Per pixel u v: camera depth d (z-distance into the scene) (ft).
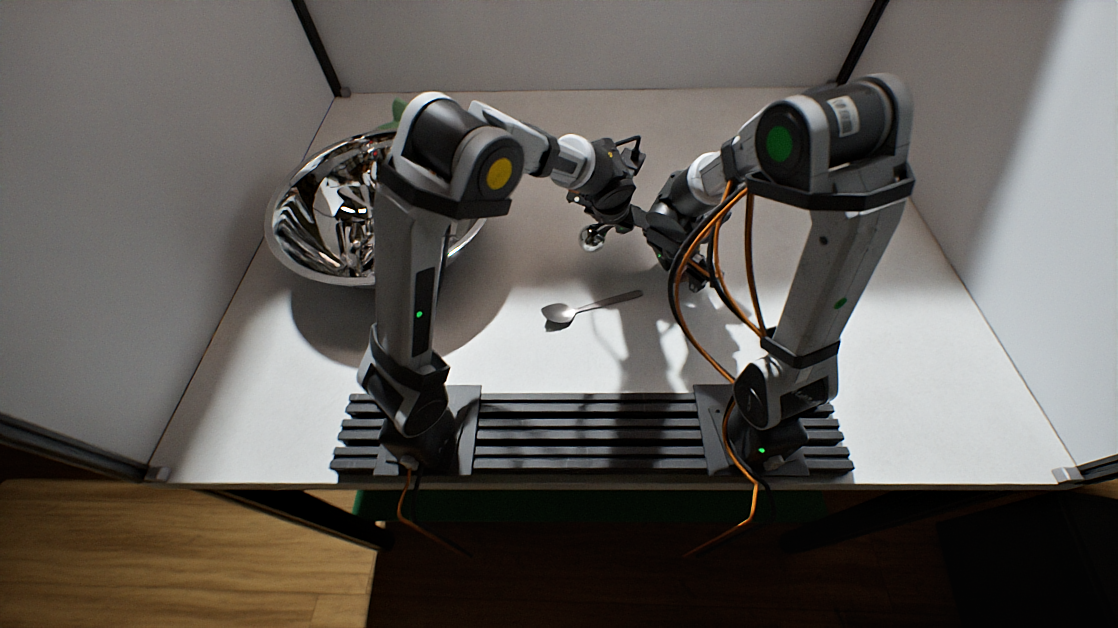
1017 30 2.268
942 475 1.999
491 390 2.266
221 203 2.542
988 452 2.052
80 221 1.807
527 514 3.932
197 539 4.574
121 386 1.969
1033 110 2.192
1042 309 2.155
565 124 3.514
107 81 1.916
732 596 4.221
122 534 4.613
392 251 1.240
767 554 4.409
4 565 4.473
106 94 1.912
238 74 2.679
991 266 2.414
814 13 3.295
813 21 3.339
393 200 1.168
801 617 4.121
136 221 2.041
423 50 3.525
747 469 1.844
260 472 2.059
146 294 2.088
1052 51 2.105
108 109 1.920
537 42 3.472
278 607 4.235
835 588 4.242
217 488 2.116
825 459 1.966
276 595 4.290
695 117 3.536
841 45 3.478
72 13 1.782
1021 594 3.579
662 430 2.052
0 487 4.897
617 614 4.158
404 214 1.150
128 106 2.007
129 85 2.012
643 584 4.287
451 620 4.155
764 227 2.861
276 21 3.032
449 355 2.383
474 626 4.126
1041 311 2.160
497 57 3.567
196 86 2.375
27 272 1.629
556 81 3.724
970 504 2.477
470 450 1.979
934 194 2.787
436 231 1.233
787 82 3.721
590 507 3.954
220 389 2.296
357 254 2.747
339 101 3.750
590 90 3.776
